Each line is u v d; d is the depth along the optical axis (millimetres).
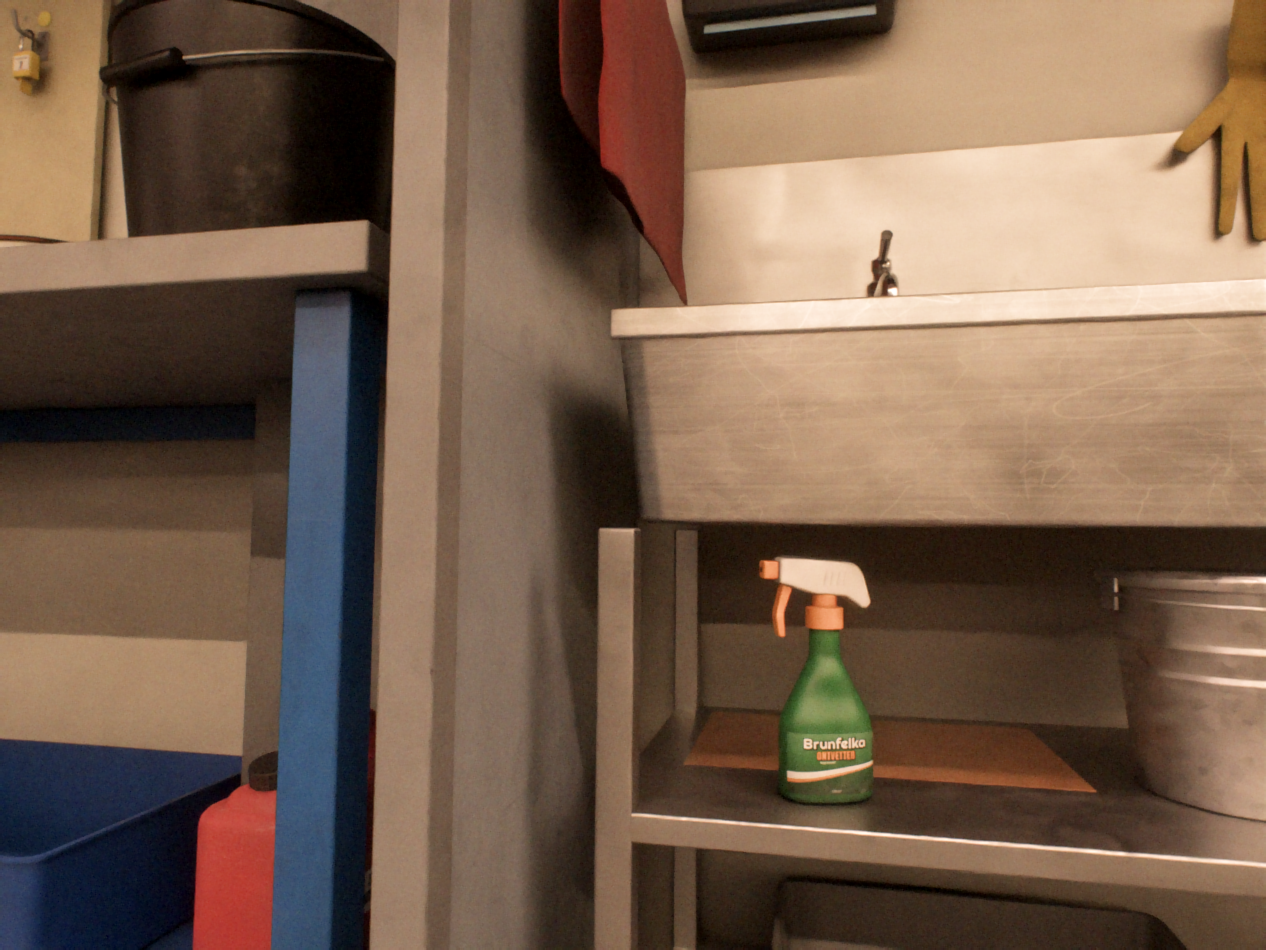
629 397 774
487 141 661
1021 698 1098
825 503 730
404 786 547
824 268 1184
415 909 540
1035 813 702
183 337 835
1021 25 1158
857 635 1146
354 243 620
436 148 574
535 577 770
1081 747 921
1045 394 690
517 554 723
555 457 832
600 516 1007
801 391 731
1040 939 934
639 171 832
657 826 690
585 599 939
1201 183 1091
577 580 907
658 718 1194
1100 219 1114
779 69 1224
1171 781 736
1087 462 685
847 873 1128
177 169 768
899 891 971
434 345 565
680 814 692
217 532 1363
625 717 700
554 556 827
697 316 742
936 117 1173
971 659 1114
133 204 797
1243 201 1080
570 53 775
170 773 1164
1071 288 680
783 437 735
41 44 1462
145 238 658
